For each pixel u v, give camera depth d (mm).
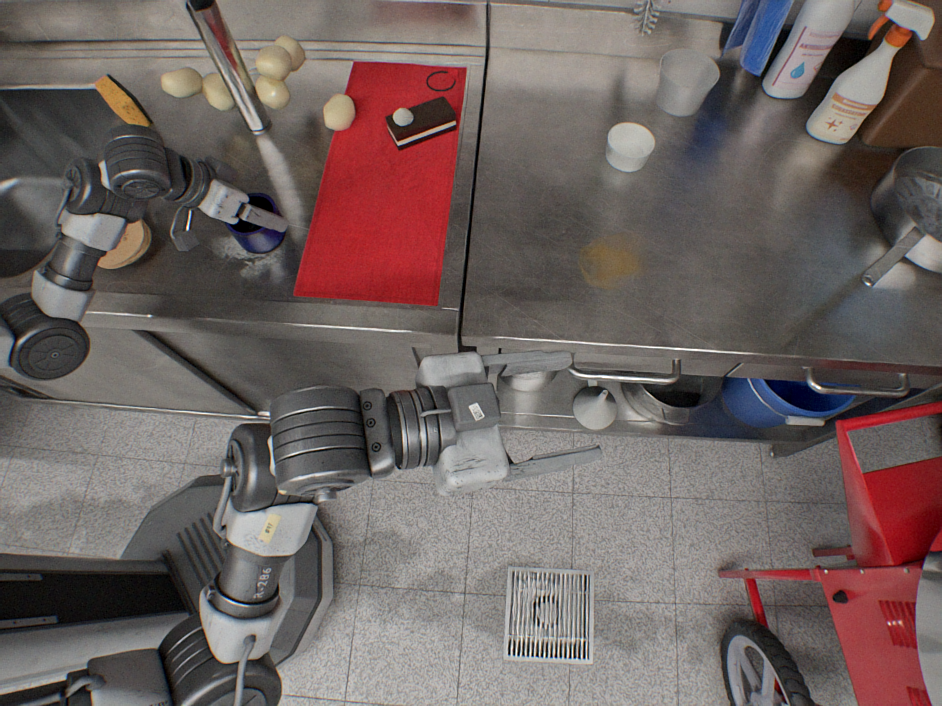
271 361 1092
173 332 978
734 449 1630
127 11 1015
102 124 1127
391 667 1378
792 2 864
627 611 1444
